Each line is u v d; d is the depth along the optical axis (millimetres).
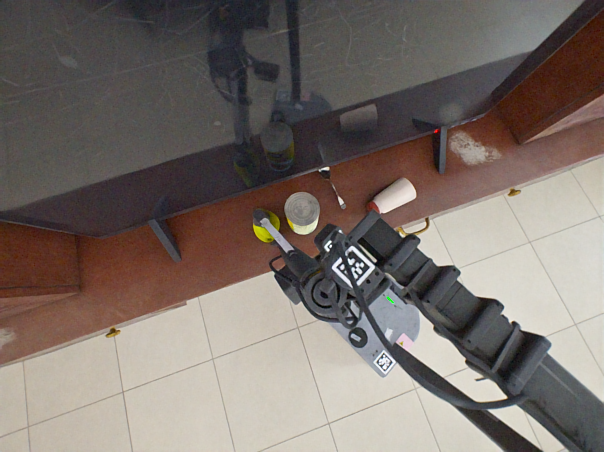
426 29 277
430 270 235
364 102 370
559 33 370
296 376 1018
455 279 225
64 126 241
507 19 305
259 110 311
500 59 383
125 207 428
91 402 998
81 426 980
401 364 174
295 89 297
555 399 205
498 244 1141
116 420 984
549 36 369
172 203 473
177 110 268
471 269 1115
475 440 966
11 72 184
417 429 975
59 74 196
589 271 1112
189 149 337
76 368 1027
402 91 376
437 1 248
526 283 1101
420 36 284
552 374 210
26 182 294
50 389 1009
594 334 1052
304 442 966
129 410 992
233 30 208
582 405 204
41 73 191
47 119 228
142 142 296
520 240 1145
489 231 1155
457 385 1010
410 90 381
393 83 350
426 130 551
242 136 349
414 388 1008
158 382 1014
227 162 401
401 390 1006
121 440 969
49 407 995
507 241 1144
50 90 205
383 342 179
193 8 184
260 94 286
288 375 1019
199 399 1000
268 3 198
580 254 1129
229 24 203
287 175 530
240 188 512
